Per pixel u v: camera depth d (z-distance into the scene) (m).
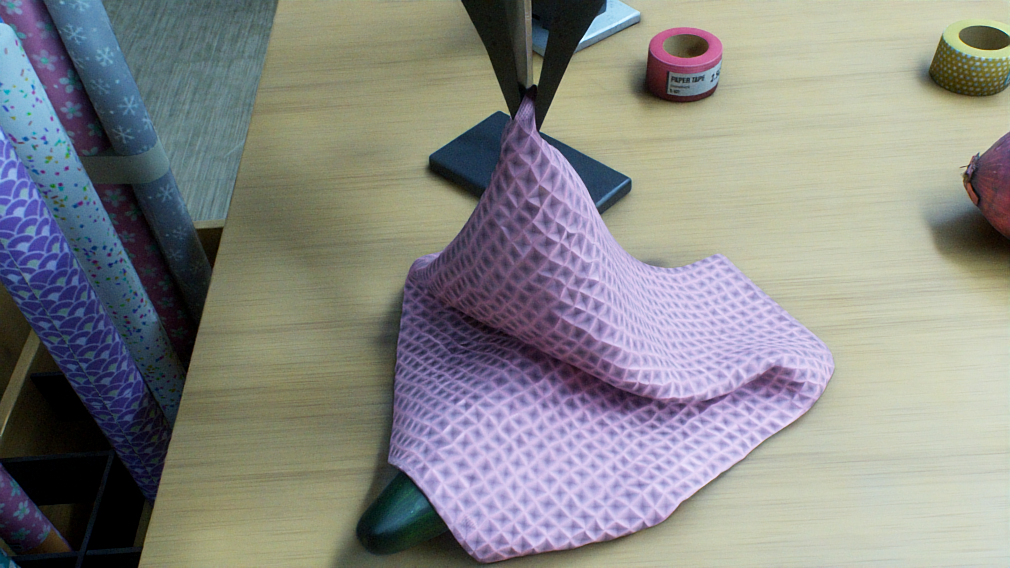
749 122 0.618
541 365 0.429
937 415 0.446
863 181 0.569
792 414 0.443
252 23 2.237
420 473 0.389
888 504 0.414
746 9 0.720
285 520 0.424
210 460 0.450
